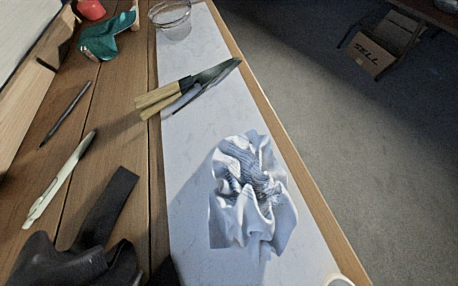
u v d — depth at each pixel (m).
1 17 0.379
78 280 0.172
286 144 0.323
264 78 1.285
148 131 0.346
